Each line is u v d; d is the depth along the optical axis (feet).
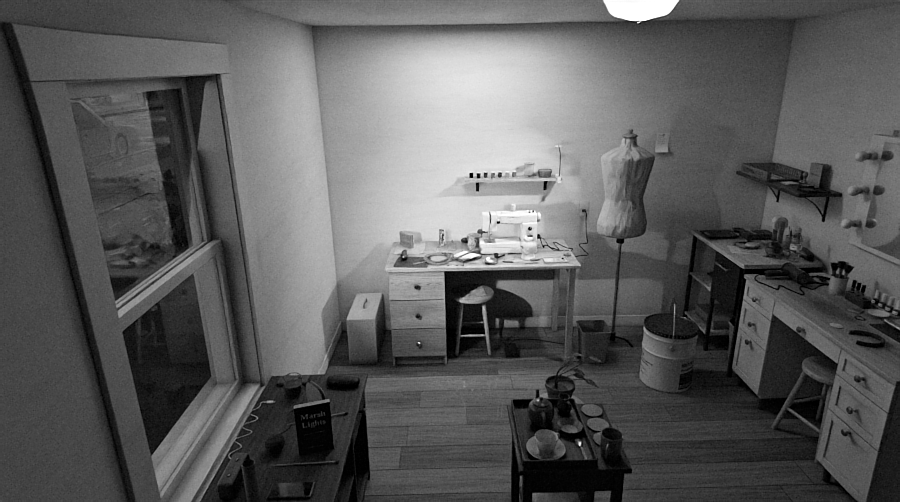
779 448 9.952
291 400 8.141
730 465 9.560
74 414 4.306
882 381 7.719
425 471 9.520
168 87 6.650
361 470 9.289
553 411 7.494
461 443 10.196
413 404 11.374
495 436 10.371
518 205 13.585
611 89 12.756
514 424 7.614
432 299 12.220
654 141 13.151
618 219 12.417
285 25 10.215
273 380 8.668
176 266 6.758
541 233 13.827
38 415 3.943
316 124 12.396
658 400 11.421
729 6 9.164
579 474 6.789
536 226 12.545
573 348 13.509
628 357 13.081
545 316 14.547
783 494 8.896
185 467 6.608
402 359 12.865
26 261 3.852
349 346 12.788
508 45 12.416
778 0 8.317
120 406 4.808
